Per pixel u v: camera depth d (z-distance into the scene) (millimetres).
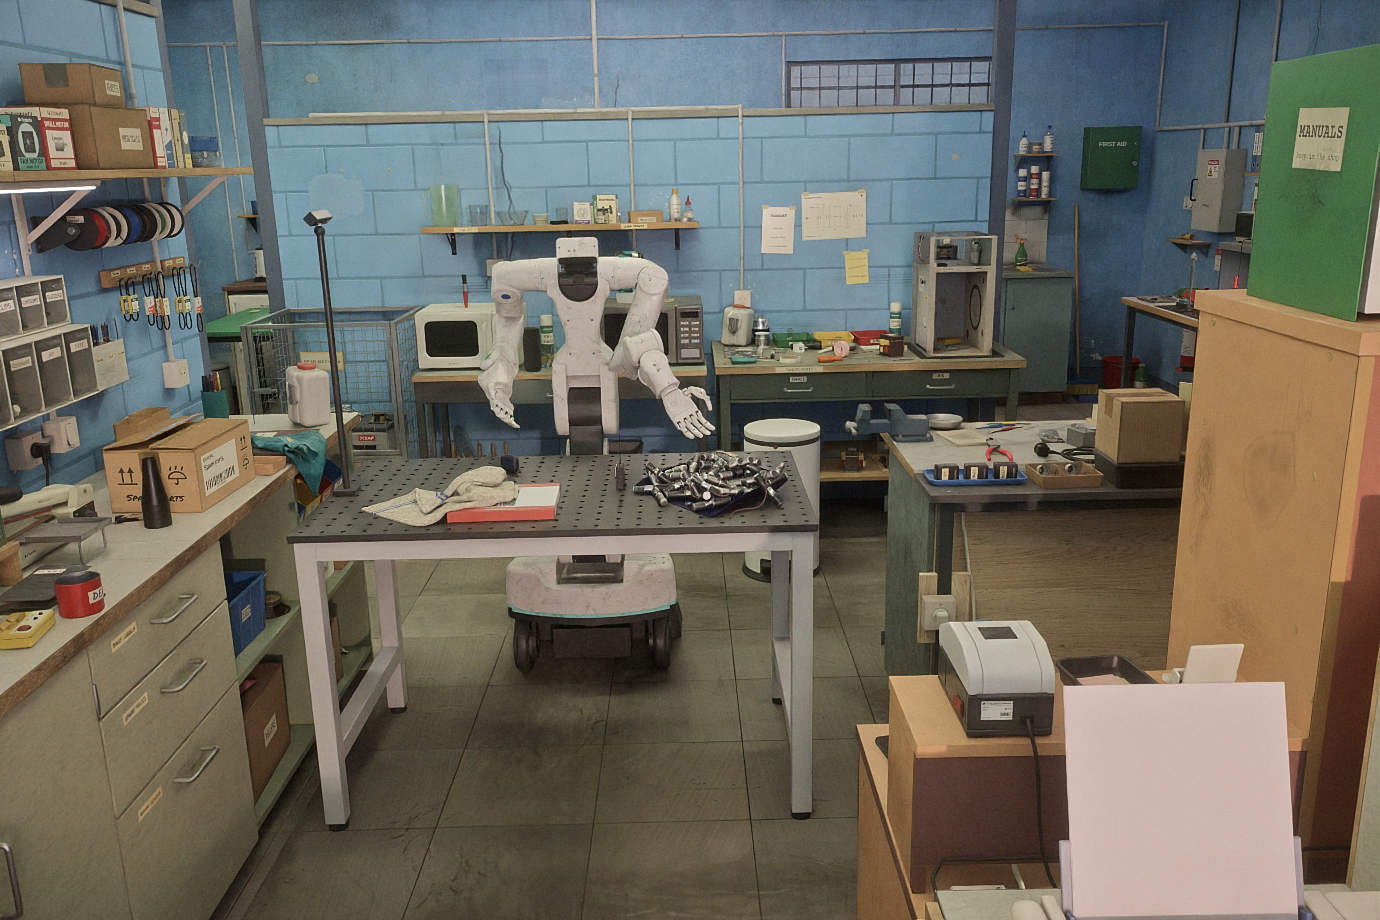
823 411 5492
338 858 2782
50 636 1924
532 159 5174
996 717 1445
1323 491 1397
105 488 2810
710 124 5143
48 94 2583
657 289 3450
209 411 3504
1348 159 1383
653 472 2990
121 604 2080
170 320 3414
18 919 1768
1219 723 1083
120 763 2084
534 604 3644
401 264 5290
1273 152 1565
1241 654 1531
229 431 2729
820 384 4776
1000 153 5197
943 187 5224
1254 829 1078
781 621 3436
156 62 3372
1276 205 1558
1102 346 8052
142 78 3280
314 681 2785
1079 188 7768
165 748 2261
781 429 4453
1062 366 7472
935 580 2783
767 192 5223
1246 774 1081
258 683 2985
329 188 5197
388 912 2578
